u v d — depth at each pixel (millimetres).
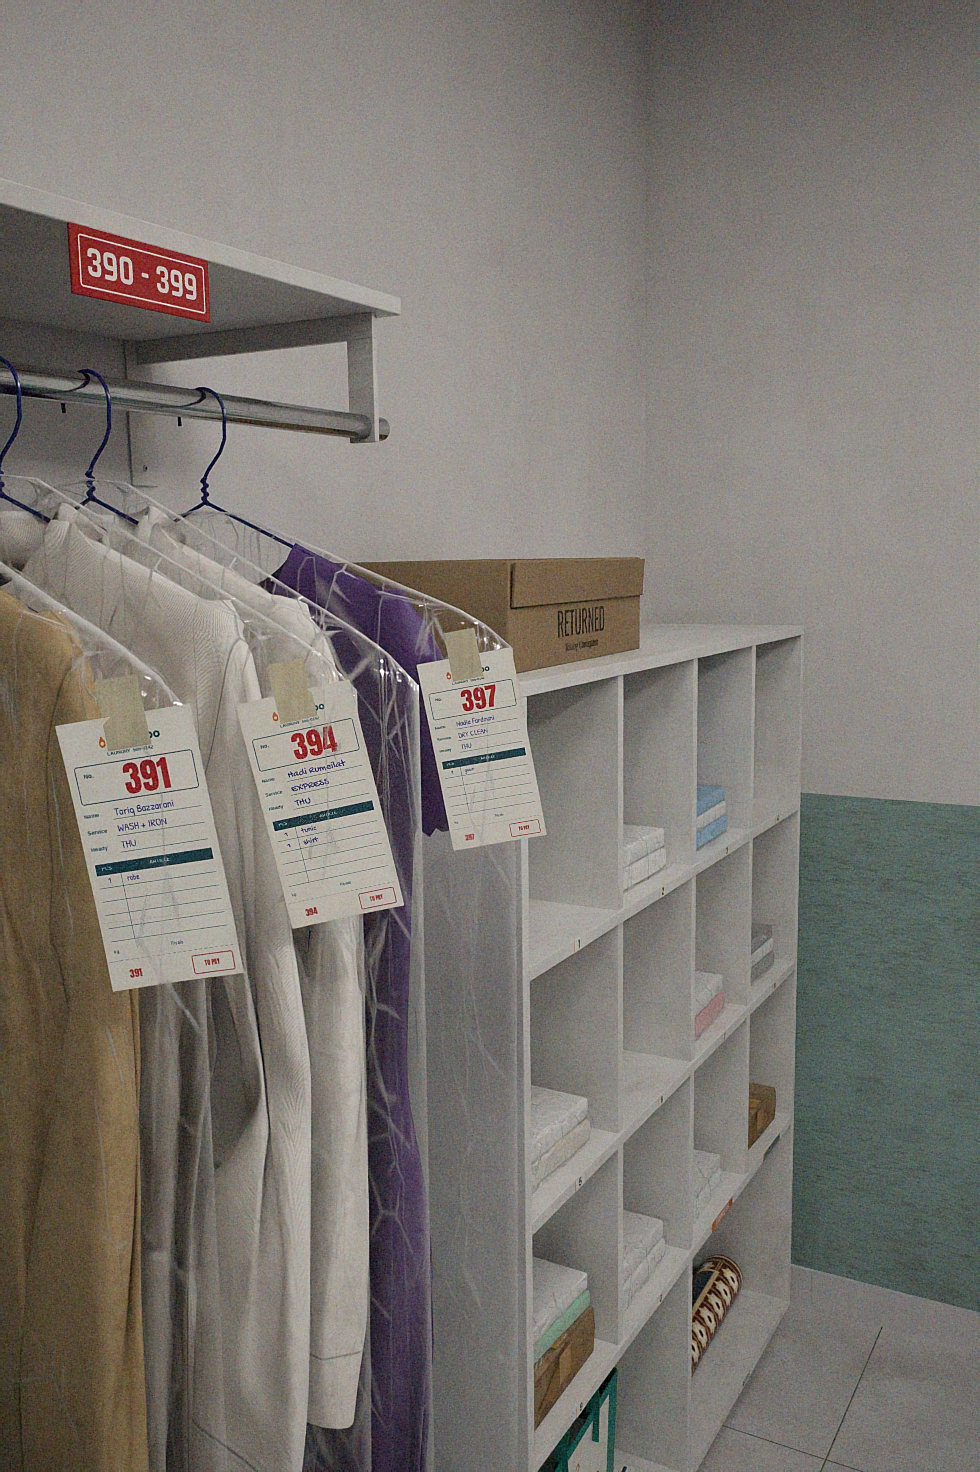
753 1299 2720
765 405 2634
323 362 1767
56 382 958
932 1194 2682
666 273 2699
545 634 1673
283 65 1658
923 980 2632
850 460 2566
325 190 1749
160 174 1480
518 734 1003
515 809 1011
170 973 708
